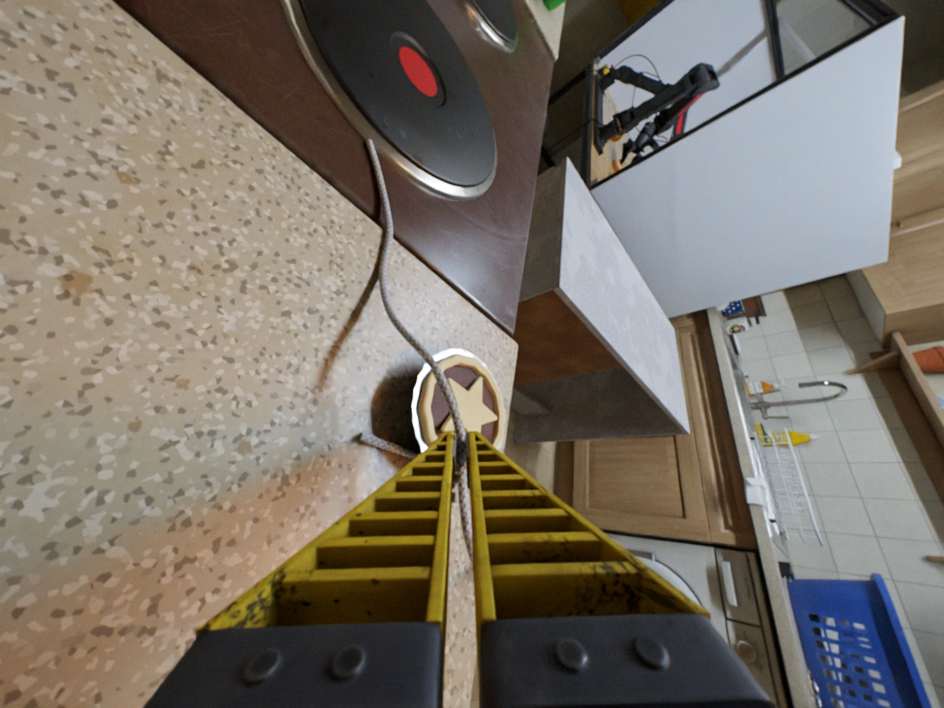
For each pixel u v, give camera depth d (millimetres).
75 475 92
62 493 90
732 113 982
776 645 1107
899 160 1004
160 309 113
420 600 65
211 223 130
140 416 104
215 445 116
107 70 118
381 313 179
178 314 117
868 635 1009
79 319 99
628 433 1343
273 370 134
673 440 1542
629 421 1363
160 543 101
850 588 1083
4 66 100
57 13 112
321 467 139
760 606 1142
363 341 167
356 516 83
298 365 142
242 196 141
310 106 184
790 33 1557
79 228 104
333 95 194
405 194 223
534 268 760
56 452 91
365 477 152
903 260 1514
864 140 976
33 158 100
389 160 217
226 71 154
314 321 151
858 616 1037
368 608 64
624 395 1430
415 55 257
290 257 150
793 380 1820
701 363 1619
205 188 132
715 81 1309
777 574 1106
